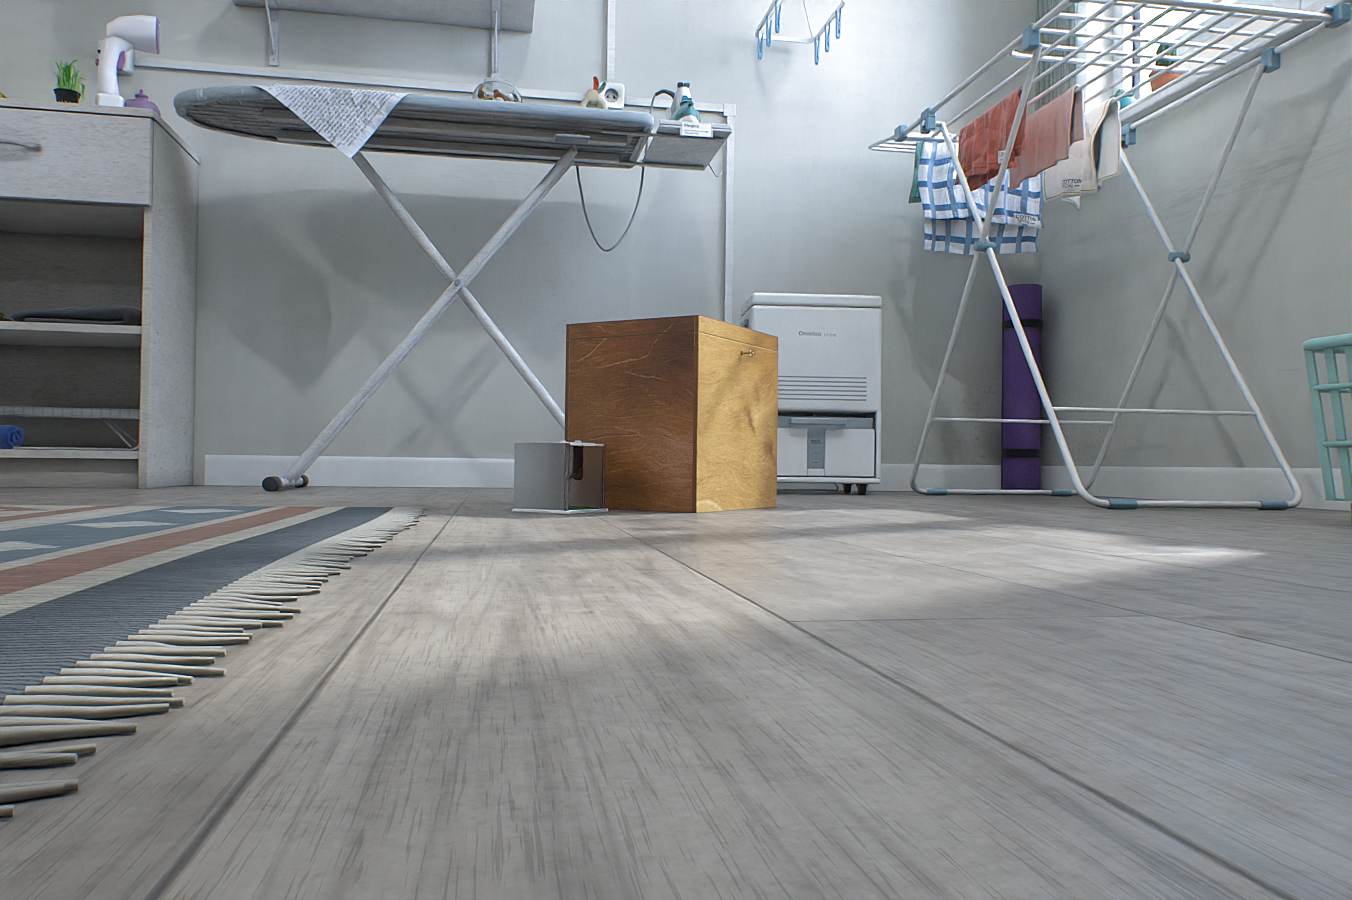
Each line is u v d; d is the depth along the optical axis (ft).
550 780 0.772
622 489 5.172
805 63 9.860
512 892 0.571
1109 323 8.981
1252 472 7.214
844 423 8.235
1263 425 6.670
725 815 0.700
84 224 8.183
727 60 9.717
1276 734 0.937
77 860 0.610
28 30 8.604
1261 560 2.752
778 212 9.788
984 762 0.834
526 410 9.320
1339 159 6.564
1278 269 7.055
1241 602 1.870
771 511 5.232
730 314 9.646
